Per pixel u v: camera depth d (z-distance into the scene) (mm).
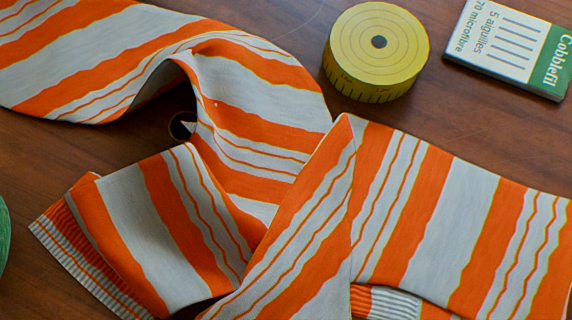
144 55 409
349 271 357
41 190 387
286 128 393
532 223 366
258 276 345
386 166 383
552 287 351
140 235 368
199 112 365
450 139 391
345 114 380
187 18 416
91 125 399
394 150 387
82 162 392
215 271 364
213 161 376
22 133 398
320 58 409
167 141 395
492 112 396
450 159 385
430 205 374
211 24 414
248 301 344
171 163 355
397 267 364
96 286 367
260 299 345
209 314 348
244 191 382
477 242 368
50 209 381
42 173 390
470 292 359
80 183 380
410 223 371
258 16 419
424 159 385
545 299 350
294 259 352
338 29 395
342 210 364
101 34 414
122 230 368
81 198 367
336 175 368
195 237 365
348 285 355
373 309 360
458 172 382
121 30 415
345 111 398
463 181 380
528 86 396
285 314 351
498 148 389
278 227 355
